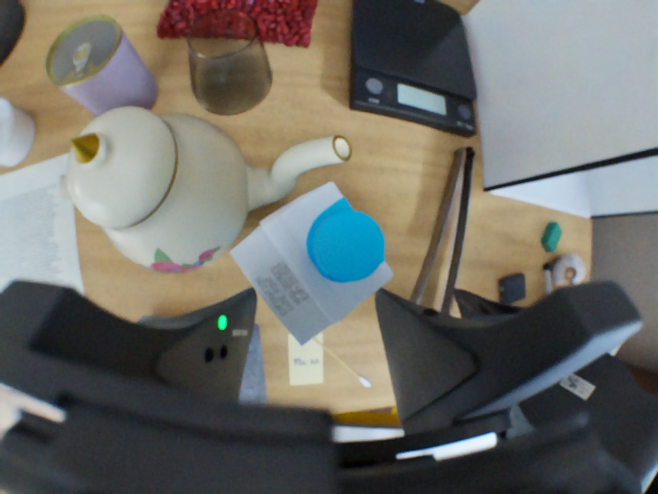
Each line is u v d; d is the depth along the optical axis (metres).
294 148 0.137
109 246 0.212
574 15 0.138
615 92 0.123
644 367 0.506
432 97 0.259
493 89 0.267
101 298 0.209
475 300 0.235
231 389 0.095
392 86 0.249
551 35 0.169
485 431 0.054
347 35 0.265
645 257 0.562
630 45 0.102
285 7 0.230
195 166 0.133
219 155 0.155
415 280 0.280
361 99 0.241
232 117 0.239
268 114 0.247
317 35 0.258
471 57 0.298
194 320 0.074
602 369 0.072
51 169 0.193
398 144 0.276
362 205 0.267
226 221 0.169
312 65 0.256
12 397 0.684
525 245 0.321
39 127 0.187
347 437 0.308
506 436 0.105
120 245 0.135
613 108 0.128
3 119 0.165
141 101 0.198
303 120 0.254
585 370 0.076
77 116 0.199
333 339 0.260
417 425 0.081
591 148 0.154
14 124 0.153
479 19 0.265
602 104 0.137
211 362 0.078
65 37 0.122
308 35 0.236
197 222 0.146
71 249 0.200
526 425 0.074
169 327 0.058
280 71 0.249
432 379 0.071
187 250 0.155
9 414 0.669
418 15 0.255
